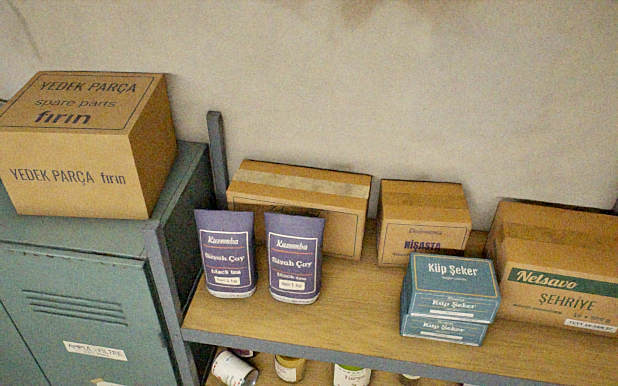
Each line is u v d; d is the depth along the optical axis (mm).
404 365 1063
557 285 1031
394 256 1230
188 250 1269
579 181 1210
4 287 1153
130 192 1059
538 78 1071
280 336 1108
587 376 1023
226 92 1233
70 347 1274
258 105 1240
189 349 1214
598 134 1126
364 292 1197
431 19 1035
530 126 1144
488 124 1160
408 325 1077
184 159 1280
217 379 1392
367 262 1270
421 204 1192
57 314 1178
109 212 1102
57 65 1273
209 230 1076
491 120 1152
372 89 1157
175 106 1287
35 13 1192
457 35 1045
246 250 1090
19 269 1096
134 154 1005
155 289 1086
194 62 1197
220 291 1170
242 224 1071
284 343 1096
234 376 1325
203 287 1217
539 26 1005
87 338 1231
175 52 1189
